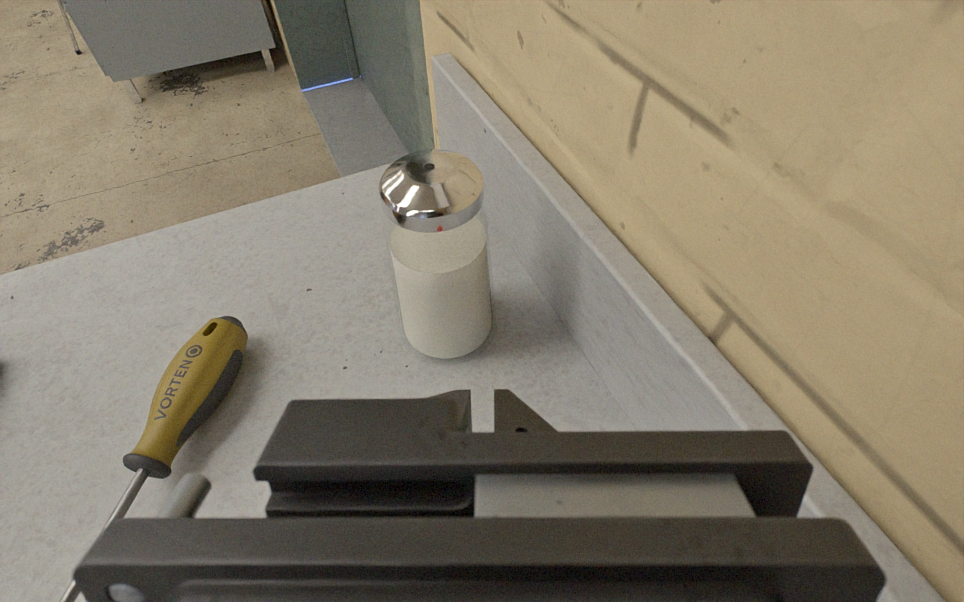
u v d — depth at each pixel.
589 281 0.304
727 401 0.226
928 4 0.130
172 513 0.081
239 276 0.403
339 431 0.089
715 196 0.219
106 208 1.873
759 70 0.180
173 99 2.347
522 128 0.369
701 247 0.238
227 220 0.445
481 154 0.400
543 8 0.292
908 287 0.158
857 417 0.191
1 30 2.871
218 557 0.069
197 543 0.071
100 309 0.386
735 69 0.189
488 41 0.373
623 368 0.301
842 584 0.067
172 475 0.304
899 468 0.182
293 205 0.455
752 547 0.067
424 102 0.578
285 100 2.314
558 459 0.082
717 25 0.190
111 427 0.325
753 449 0.082
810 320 0.195
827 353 0.193
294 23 2.163
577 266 0.312
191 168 2.012
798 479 0.082
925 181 0.144
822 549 0.067
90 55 2.648
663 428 0.281
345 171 1.966
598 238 0.291
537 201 0.333
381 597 0.067
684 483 0.080
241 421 0.325
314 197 0.461
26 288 0.402
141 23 2.114
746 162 0.198
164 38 2.182
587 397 0.328
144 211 1.857
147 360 0.356
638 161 0.259
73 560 0.276
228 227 0.440
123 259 0.419
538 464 0.082
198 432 0.321
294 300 0.386
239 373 0.347
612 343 0.303
